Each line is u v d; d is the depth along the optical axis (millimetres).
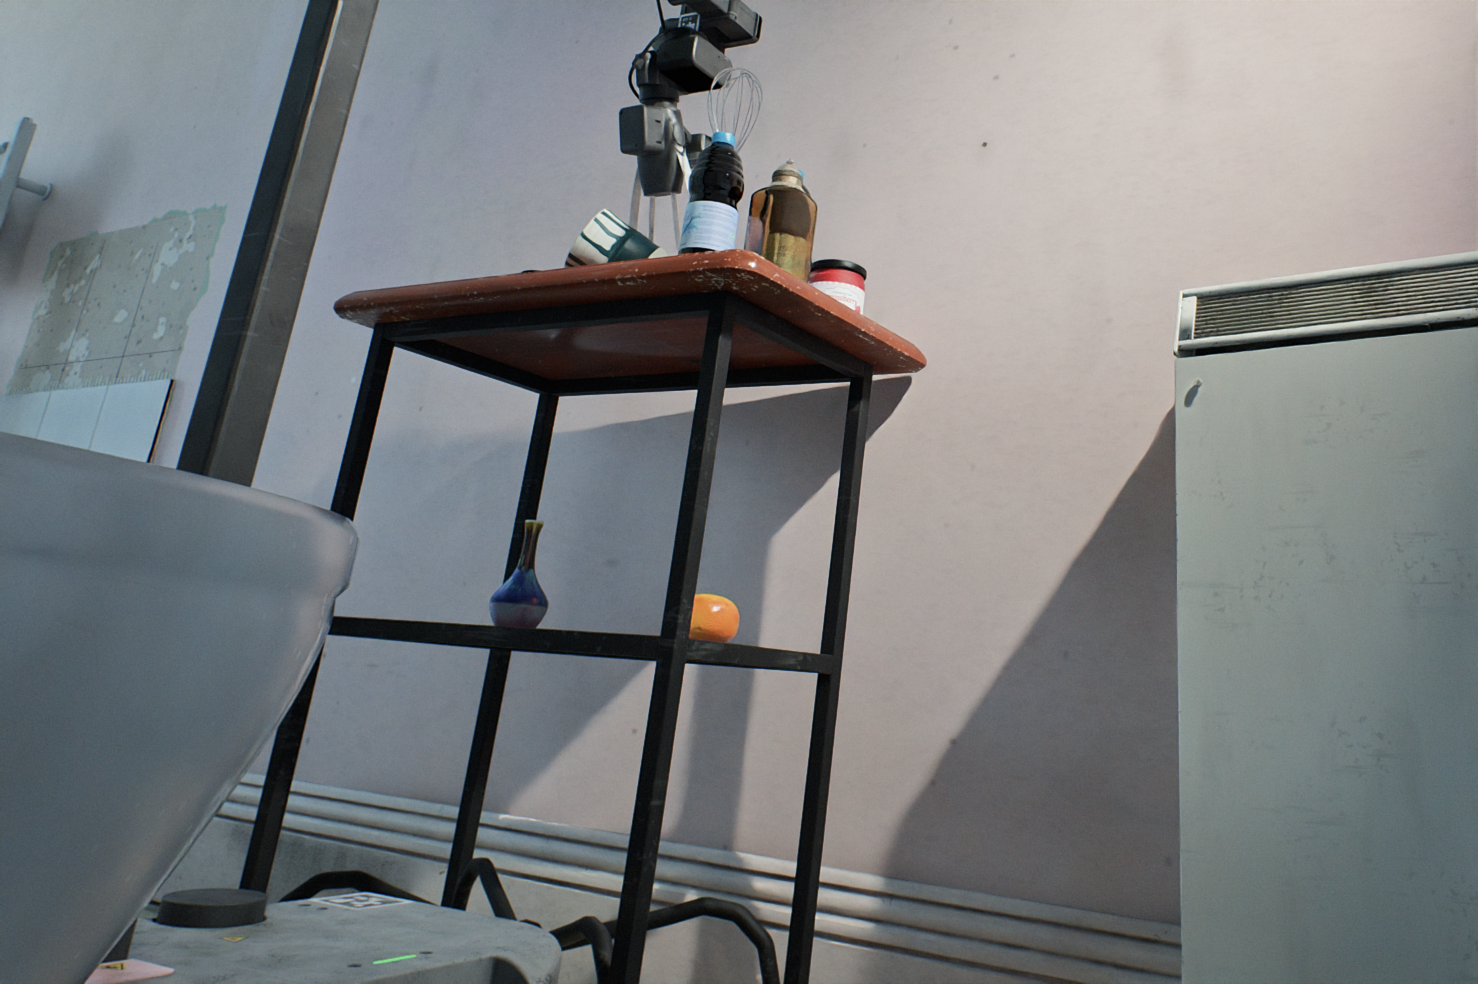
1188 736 975
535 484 1529
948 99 1512
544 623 1561
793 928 1186
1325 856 901
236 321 889
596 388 1527
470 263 1867
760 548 1434
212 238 2259
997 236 1412
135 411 2179
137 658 368
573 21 1935
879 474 1387
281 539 420
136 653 367
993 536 1293
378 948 868
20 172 2606
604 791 1432
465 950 883
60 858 360
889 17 1605
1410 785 889
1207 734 969
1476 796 867
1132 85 1388
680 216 1677
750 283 1127
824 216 1550
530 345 1407
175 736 389
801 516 1421
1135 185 1344
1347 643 940
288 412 1973
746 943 1258
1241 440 1032
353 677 1701
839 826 1273
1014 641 1244
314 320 2019
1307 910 895
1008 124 1455
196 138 2410
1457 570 919
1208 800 953
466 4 2097
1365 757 909
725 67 1423
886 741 1278
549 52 1939
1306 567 973
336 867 1574
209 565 389
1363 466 976
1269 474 1011
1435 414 963
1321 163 1247
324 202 947
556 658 1533
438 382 1814
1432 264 1016
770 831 1310
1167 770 1131
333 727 1689
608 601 1521
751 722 1365
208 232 2273
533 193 1847
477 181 1924
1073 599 1228
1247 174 1283
